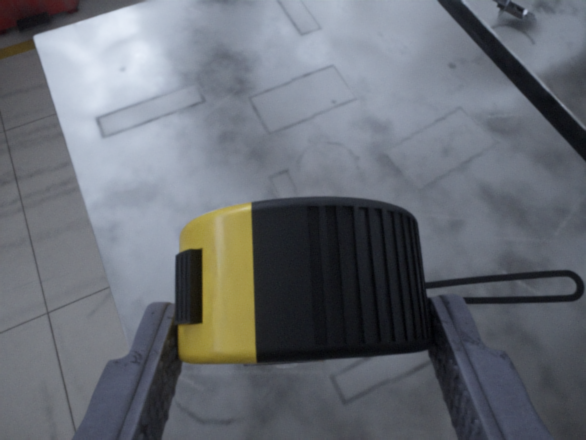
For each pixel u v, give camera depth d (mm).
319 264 121
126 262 387
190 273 130
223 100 466
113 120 456
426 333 136
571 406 332
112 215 408
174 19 520
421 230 397
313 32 508
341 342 116
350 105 460
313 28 510
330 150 436
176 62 490
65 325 1126
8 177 1322
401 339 124
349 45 498
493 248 388
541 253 386
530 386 339
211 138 445
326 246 121
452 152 433
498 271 379
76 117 458
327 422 330
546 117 472
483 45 519
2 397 1054
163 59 492
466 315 142
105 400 119
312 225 123
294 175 424
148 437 121
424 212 405
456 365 127
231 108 461
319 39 503
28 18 1534
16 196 1293
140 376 126
